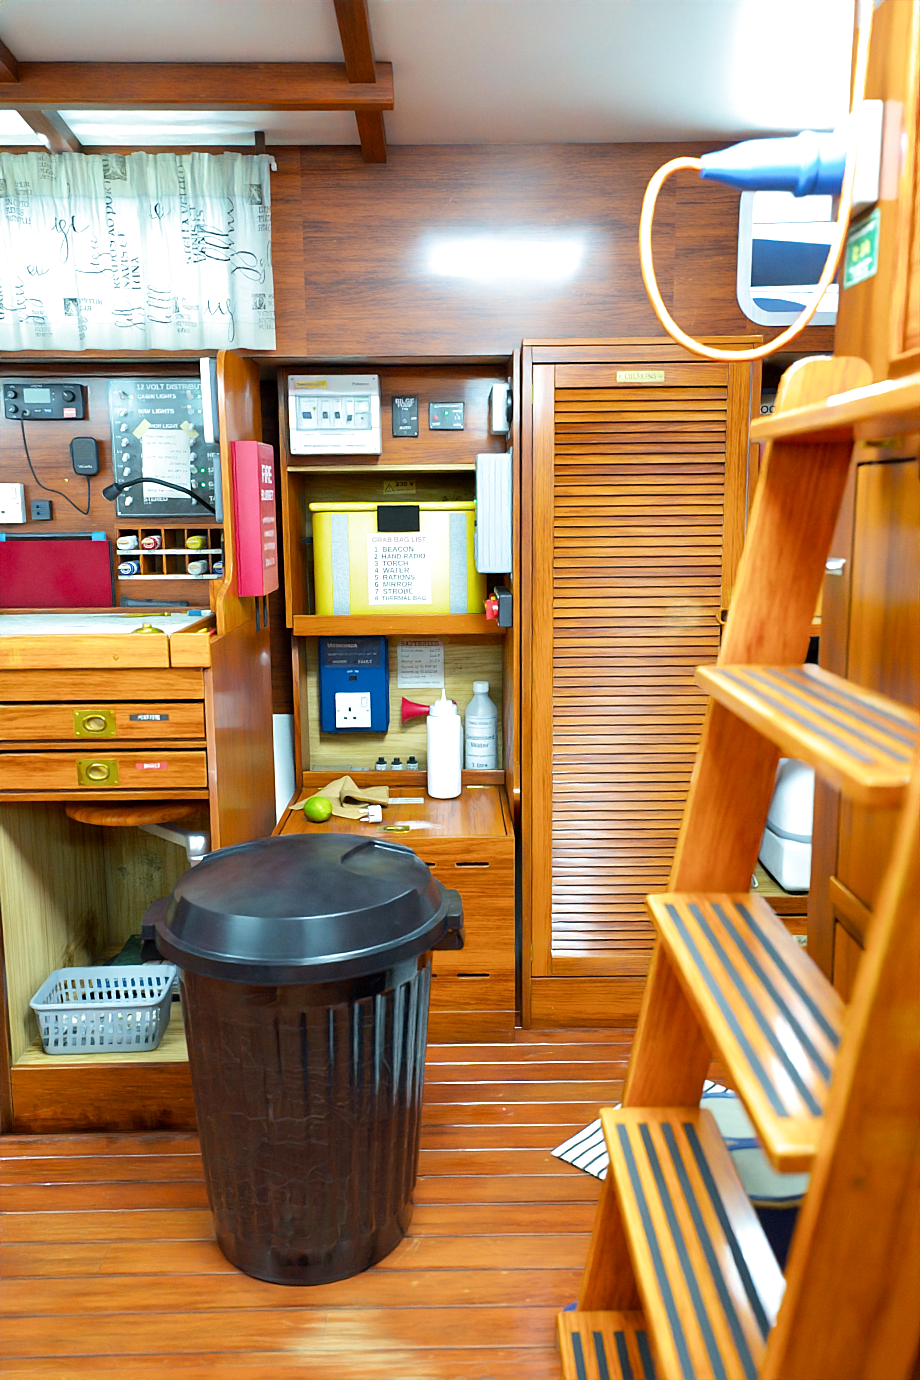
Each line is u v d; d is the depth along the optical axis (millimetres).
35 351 2185
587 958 2353
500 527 2253
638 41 1765
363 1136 1581
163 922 1608
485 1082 2162
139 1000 2185
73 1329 1537
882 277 1134
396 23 1702
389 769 2803
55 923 2226
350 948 1491
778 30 1739
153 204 2081
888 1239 686
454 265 2164
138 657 1852
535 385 2156
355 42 1689
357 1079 1554
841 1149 676
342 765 2781
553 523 2201
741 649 1106
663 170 1178
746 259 2162
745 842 1140
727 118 2039
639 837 2312
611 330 2186
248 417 2236
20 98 1821
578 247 2160
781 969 958
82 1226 1751
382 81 1820
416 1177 1728
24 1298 1597
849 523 1230
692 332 2188
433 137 2099
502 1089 2135
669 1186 1052
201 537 2422
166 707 1878
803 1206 703
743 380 2157
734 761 1125
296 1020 1499
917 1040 665
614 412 2175
